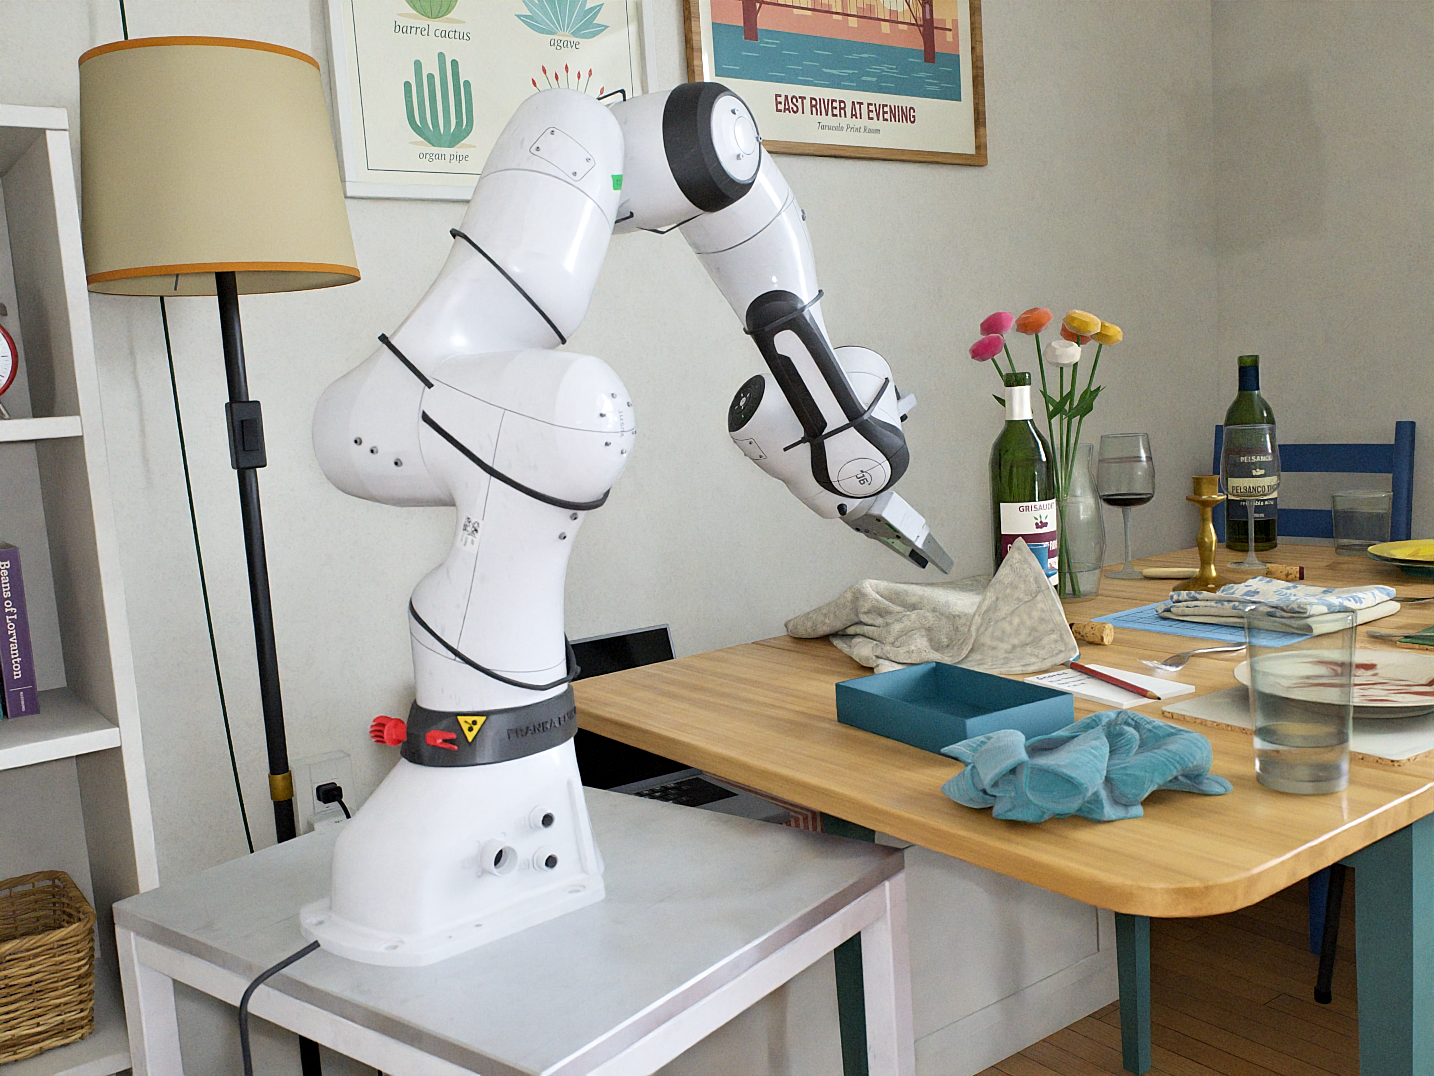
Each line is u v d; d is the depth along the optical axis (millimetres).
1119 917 1924
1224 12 2754
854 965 1574
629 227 1126
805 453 1414
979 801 906
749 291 1232
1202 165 2791
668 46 1978
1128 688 1193
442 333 937
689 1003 783
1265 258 2747
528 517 880
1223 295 2835
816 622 1520
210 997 1653
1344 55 2564
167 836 1611
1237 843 829
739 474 2103
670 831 1050
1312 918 2275
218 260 1299
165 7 1557
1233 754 1008
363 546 1739
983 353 1643
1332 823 852
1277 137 2694
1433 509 2532
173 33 1564
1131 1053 1941
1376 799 890
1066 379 2567
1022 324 1630
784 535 2165
